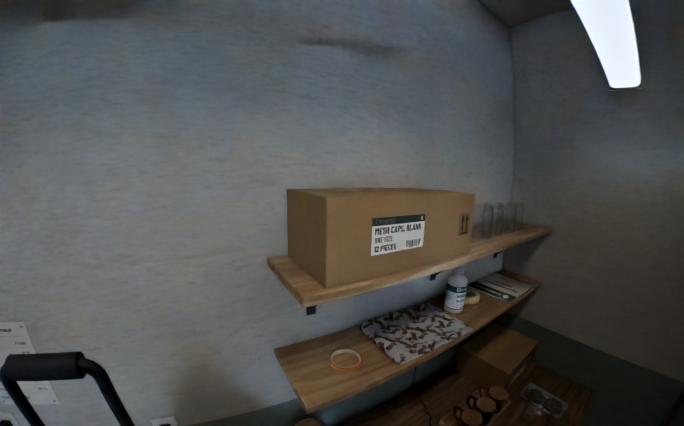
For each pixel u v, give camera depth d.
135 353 0.503
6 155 0.309
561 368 0.960
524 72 1.082
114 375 0.475
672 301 0.554
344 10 0.641
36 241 0.367
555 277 1.037
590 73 0.797
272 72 0.581
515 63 1.114
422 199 0.562
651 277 0.642
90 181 0.421
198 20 0.471
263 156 0.607
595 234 0.867
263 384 0.692
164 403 0.546
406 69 0.779
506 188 1.208
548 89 0.990
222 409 0.634
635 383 0.629
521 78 1.103
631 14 0.265
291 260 0.627
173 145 0.502
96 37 0.368
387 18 0.715
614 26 0.302
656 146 0.608
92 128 0.406
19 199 0.338
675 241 0.561
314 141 0.665
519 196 1.205
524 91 1.104
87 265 0.434
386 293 0.873
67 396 0.406
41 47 0.307
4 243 0.324
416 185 0.866
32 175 0.349
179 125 0.501
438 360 1.139
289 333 0.711
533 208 1.139
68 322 0.414
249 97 0.566
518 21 1.024
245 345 0.649
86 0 0.333
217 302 0.599
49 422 0.370
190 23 0.464
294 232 0.597
